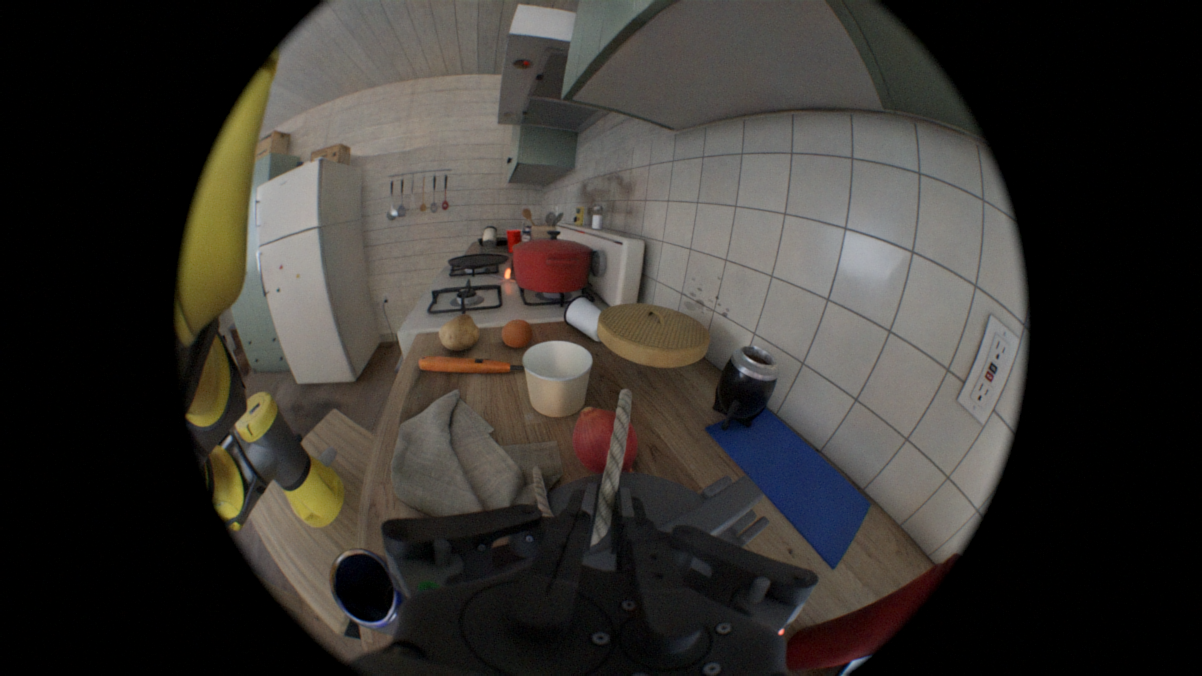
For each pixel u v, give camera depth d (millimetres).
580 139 1113
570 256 646
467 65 1102
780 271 341
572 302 564
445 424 252
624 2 135
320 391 1126
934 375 112
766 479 240
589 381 422
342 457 264
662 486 205
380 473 189
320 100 568
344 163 983
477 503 183
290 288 826
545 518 80
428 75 1071
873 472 174
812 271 288
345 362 1231
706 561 54
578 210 1007
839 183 213
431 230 1781
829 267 260
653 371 466
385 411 275
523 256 641
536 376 304
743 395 293
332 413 337
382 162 1310
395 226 1613
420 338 475
